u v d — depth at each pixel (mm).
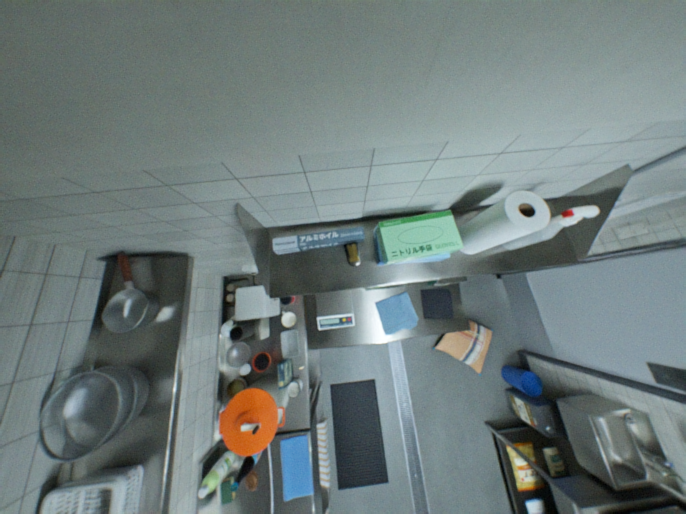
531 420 1712
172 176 375
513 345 2095
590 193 601
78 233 551
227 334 1256
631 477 1170
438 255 595
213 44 199
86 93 228
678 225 1009
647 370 1200
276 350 1313
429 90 270
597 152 455
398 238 546
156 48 197
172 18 179
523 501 1613
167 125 276
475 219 566
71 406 597
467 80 262
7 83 211
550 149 425
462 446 1858
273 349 1315
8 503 475
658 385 1163
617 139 417
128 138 288
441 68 244
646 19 219
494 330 2136
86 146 293
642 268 1176
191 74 221
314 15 187
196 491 1001
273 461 1152
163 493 569
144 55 201
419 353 2075
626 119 364
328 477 1660
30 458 513
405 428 1897
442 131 342
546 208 452
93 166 331
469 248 620
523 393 1863
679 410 1069
